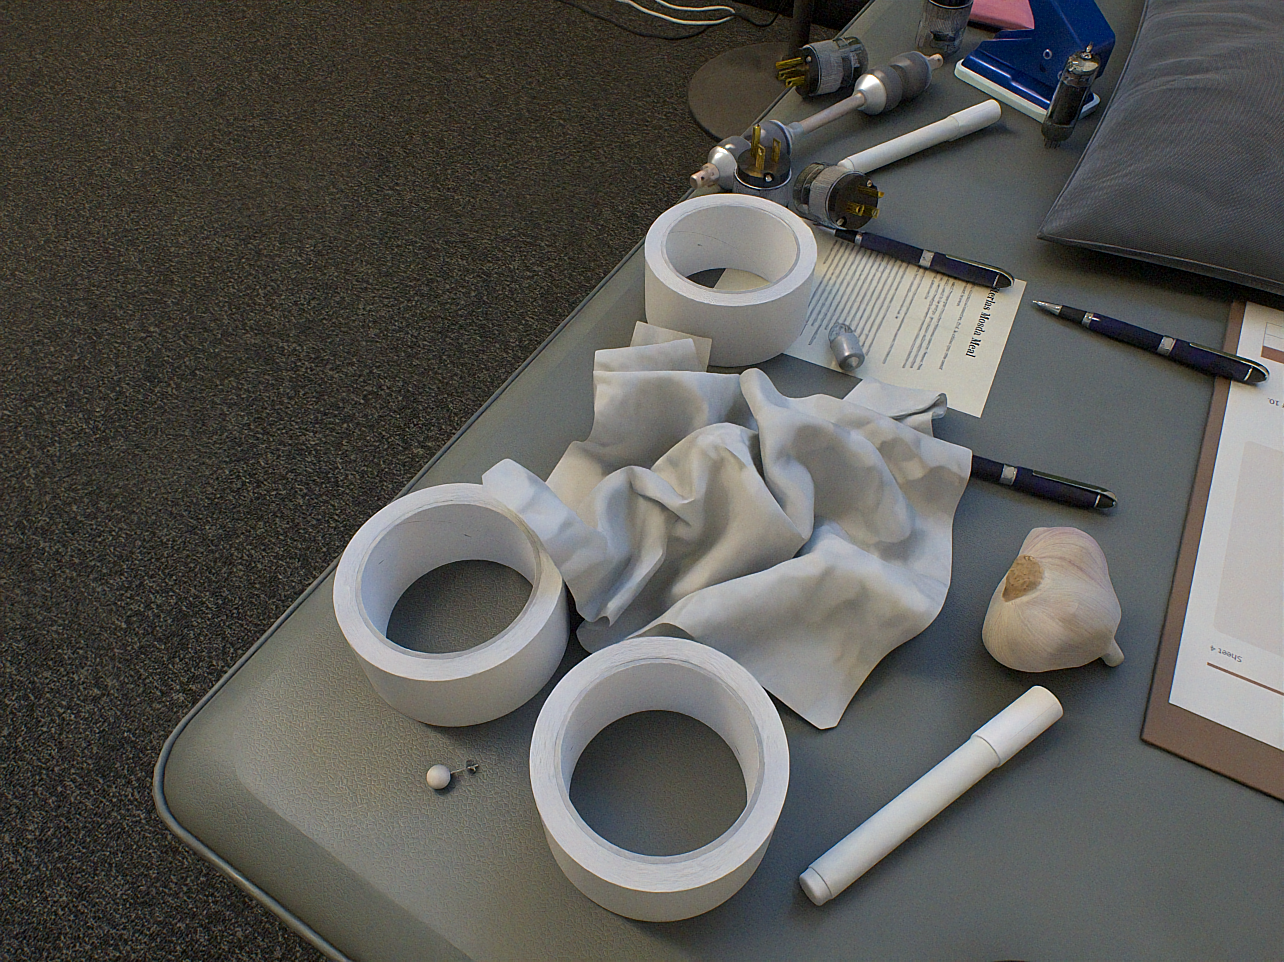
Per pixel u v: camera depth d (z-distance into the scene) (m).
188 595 1.133
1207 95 0.609
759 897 0.371
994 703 0.420
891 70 0.683
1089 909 0.368
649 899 0.337
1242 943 0.360
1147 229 0.568
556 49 1.903
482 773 0.403
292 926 0.381
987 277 0.580
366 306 1.442
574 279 1.476
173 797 0.410
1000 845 0.383
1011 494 0.491
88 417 1.308
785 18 1.973
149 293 1.464
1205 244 0.560
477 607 0.452
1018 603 0.408
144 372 1.360
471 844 0.385
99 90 1.822
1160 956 0.358
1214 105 0.603
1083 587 0.399
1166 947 0.359
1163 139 0.594
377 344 1.391
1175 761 0.403
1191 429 0.517
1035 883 0.374
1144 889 0.372
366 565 0.411
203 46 1.921
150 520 1.201
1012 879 0.375
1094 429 0.517
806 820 0.389
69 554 1.170
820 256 0.607
